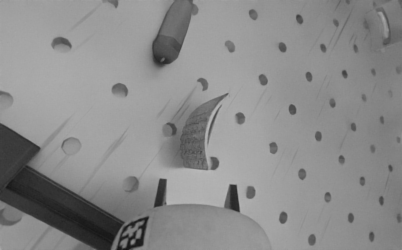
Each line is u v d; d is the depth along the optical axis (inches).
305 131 11.34
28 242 6.17
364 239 12.53
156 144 8.00
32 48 6.66
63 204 5.94
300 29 11.98
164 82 8.36
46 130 6.61
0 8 6.43
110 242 6.35
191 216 4.05
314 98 11.89
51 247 6.38
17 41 6.52
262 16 10.86
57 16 7.03
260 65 10.48
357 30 14.38
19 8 6.62
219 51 9.57
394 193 14.32
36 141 6.48
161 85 8.30
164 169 8.03
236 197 5.27
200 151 7.02
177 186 8.17
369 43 14.85
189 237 3.72
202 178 8.63
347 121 12.94
